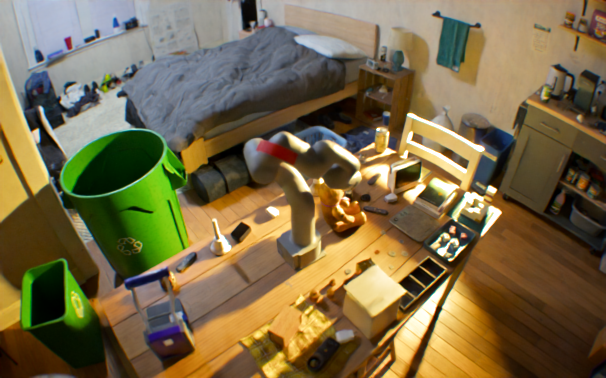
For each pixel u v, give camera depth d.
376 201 1.510
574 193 2.378
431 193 1.479
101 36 4.263
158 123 2.633
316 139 3.019
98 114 3.834
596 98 1.980
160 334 0.887
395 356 1.628
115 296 1.127
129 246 1.762
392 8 3.047
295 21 4.044
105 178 2.008
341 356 0.982
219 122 2.567
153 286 1.171
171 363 0.951
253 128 2.864
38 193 1.567
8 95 1.235
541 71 2.264
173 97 2.697
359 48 3.369
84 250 1.932
